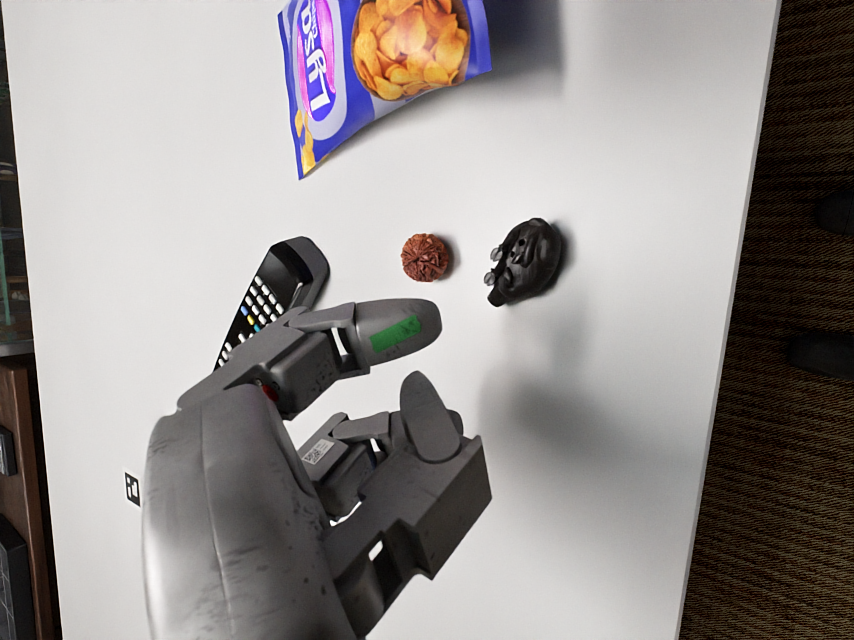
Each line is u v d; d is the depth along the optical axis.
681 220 0.194
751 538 0.870
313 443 0.197
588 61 0.208
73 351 0.608
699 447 0.200
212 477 0.110
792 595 0.843
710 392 0.195
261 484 0.110
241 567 0.097
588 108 0.210
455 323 0.264
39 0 0.546
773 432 0.833
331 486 0.178
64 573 0.737
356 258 0.302
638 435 0.214
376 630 0.331
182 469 0.113
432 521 0.126
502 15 0.228
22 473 0.768
